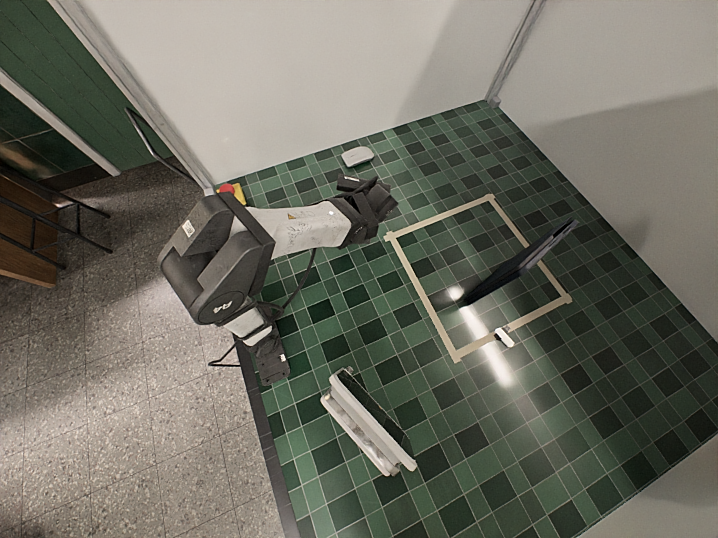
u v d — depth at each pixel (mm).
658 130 599
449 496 522
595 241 751
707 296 626
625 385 602
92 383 1281
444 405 586
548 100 802
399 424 572
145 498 1104
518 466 541
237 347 637
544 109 823
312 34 579
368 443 435
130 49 477
